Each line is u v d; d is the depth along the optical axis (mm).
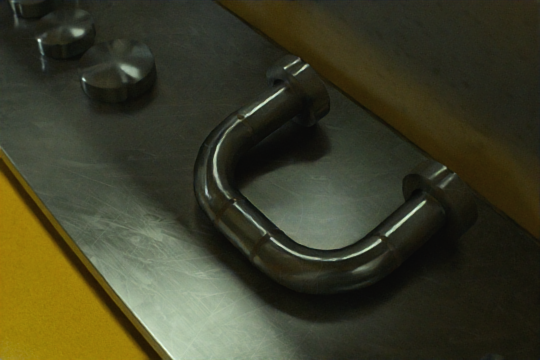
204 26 909
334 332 625
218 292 652
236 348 614
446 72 787
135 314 636
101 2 947
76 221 703
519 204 798
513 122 742
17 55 875
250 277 662
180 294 650
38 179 739
